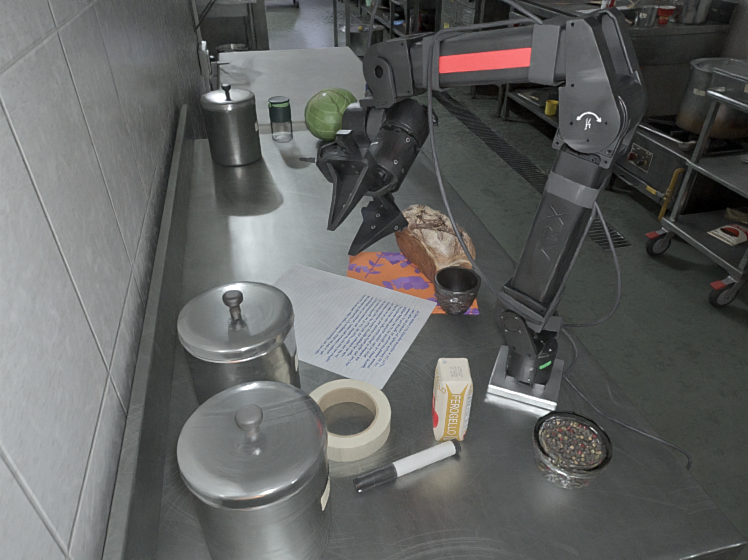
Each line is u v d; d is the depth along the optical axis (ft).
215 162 4.503
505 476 2.052
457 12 15.463
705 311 7.414
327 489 1.684
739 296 7.696
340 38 22.392
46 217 1.500
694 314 7.360
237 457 1.496
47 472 1.292
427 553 1.808
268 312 2.027
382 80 2.059
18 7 1.507
